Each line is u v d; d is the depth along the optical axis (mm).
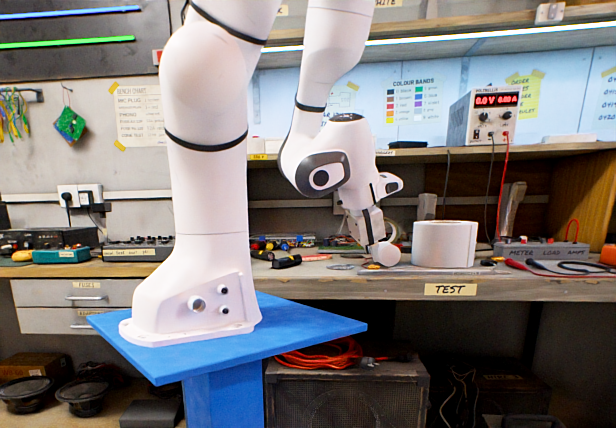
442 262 1049
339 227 1670
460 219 1597
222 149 558
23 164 1744
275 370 1155
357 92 1507
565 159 1425
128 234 1784
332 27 691
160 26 1512
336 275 992
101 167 1709
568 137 1222
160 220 1749
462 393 1447
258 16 554
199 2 561
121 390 1847
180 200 604
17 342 2019
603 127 1449
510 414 1193
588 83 1416
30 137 1706
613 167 1185
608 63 1393
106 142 1676
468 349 1761
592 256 1192
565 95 1434
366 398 1148
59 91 1637
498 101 1167
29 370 1812
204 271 608
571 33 1261
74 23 1543
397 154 1221
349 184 872
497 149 1186
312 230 1687
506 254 1158
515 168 1520
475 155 1267
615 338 1674
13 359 1888
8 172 1763
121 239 1795
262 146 1267
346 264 1117
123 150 1676
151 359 535
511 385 1472
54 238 1475
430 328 1753
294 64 1476
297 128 889
